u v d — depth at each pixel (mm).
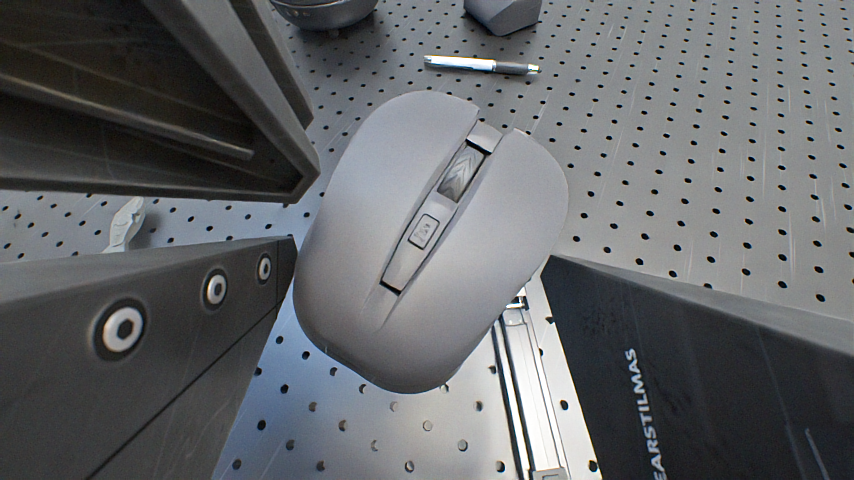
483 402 219
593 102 351
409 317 88
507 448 205
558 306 99
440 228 93
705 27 406
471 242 92
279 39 63
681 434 52
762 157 303
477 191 97
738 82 354
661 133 324
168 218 309
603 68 378
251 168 63
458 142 104
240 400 76
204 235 297
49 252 298
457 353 90
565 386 220
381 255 89
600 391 74
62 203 327
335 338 93
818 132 314
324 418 220
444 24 441
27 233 311
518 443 198
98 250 296
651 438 58
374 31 442
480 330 90
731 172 297
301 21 408
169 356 52
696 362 50
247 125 55
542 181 105
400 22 449
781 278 247
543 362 229
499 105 357
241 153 52
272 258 88
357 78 395
